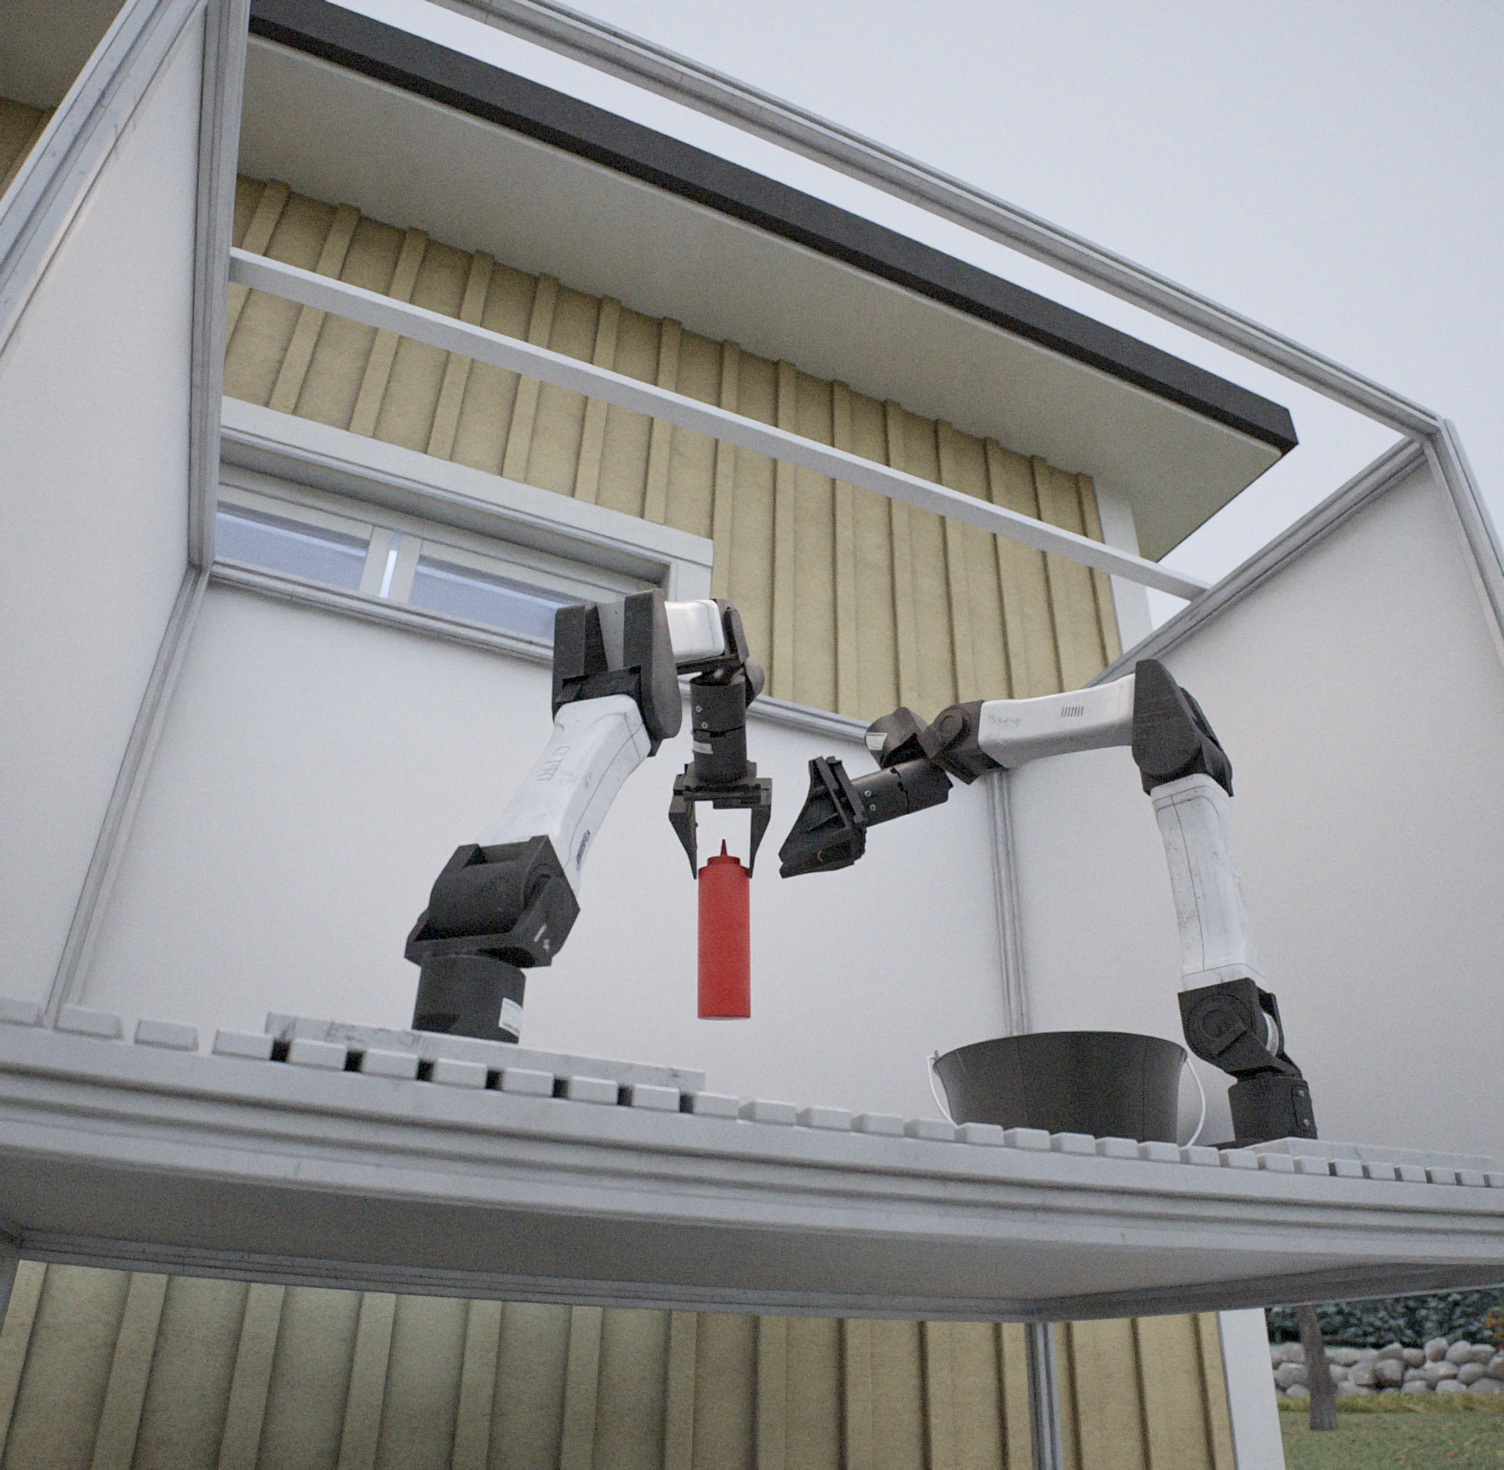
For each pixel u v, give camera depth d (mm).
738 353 2782
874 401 2947
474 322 2464
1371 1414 12823
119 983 1347
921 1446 1808
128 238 887
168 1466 1387
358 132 2313
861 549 2678
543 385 2488
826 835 1204
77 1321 1416
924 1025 1804
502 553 2330
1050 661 2785
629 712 871
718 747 1167
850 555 2631
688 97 991
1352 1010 1293
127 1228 1077
